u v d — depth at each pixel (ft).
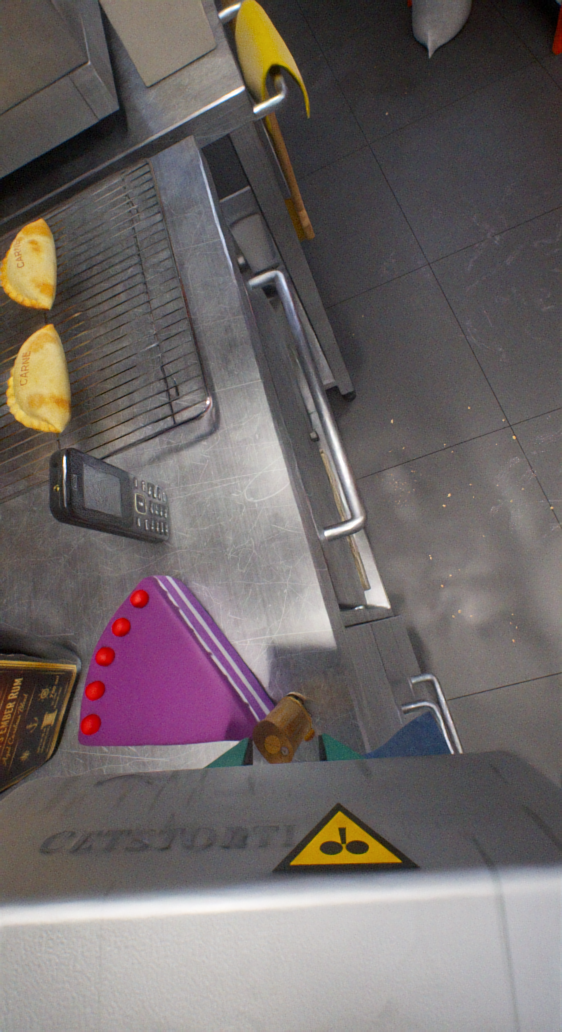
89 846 0.201
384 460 4.210
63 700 1.181
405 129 5.262
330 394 4.573
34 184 1.988
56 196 1.944
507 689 3.419
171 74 1.917
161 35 1.793
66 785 0.264
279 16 6.561
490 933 0.168
